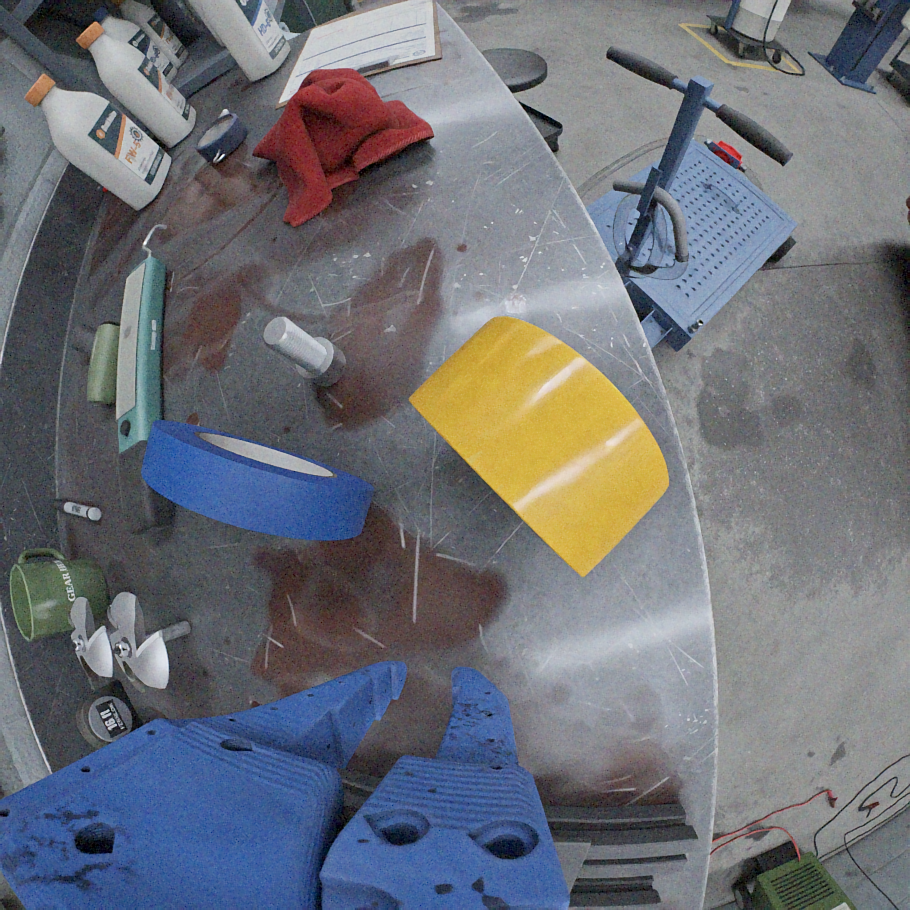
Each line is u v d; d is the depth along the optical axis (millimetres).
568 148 1145
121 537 279
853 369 860
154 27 286
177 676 253
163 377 282
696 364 999
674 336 903
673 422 200
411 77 270
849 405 860
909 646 682
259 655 237
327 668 226
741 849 733
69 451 316
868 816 567
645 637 191
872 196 827
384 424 233
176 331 285
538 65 759
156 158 308
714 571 935
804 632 834
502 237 230
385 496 229
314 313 252
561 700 196
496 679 205
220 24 219
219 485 116
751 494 930
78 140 193
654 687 186
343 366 238
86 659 201
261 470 122
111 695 249
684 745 175
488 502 217
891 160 774
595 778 184
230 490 118
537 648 203
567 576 204
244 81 342
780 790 749
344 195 261
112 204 372
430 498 223
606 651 195
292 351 193
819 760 726
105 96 327
